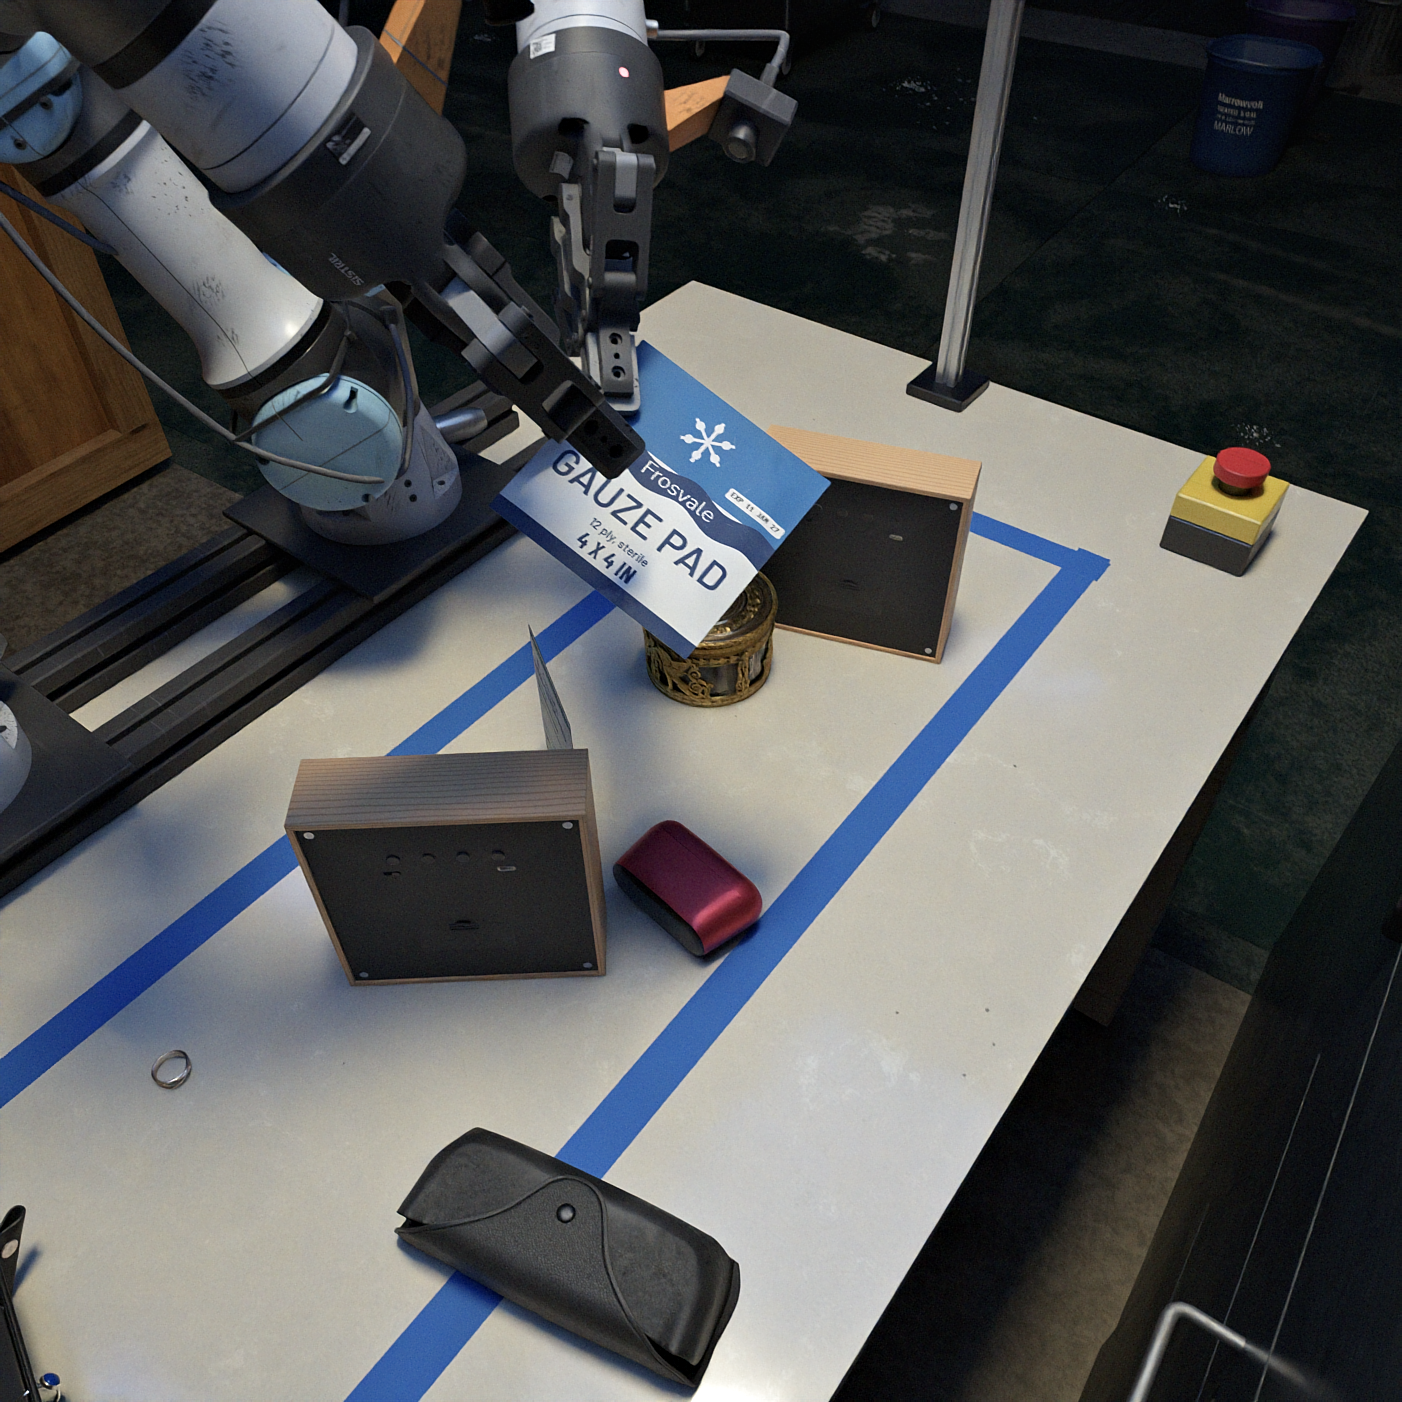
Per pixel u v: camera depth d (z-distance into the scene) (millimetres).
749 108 575
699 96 572
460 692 861
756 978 690
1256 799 1837
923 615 850
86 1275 578
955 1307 1324
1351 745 1914
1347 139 3730
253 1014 678
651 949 705
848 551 834
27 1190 608
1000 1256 1362
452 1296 569
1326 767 1881
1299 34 3622
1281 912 1689
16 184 2016
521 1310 564
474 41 4531
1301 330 2874
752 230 3311
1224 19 4584
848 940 708
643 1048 660
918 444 1082
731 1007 677
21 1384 542
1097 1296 1330
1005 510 1009
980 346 2838
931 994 682
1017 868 744
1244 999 1591
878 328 2907
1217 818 1811
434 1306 566
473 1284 573
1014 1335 1303
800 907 725
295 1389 542
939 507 783
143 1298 570
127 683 872
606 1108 635
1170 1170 1429
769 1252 582
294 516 938
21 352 2170
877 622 870
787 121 577
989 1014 672
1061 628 902
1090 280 3073
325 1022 674
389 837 595
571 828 596
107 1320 563
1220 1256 761
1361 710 1969
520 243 3270
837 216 3370
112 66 334
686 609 521
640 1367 546
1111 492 1026
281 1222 595
